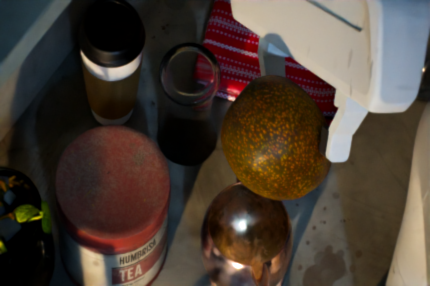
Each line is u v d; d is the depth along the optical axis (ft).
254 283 3.728
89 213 3.705
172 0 4.516
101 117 4.180
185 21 4.471
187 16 4.483
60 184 3.747
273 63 3.190
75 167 3.783
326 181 4.165
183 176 4.139
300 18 2.988
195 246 4.007
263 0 3.123
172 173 4.142
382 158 4.226
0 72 2.644
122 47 3.937
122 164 3.800
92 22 3.981
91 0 4.351
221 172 4.156
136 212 3.717
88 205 3.719
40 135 4.185
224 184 4.133
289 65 4.355
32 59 4.127
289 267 3.990
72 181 3.758
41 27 2.730
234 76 4.294
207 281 3.946
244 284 3.729
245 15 3.194
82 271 3.824
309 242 4.042
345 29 2.839
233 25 4.423
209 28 4.410
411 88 2.787
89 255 3.744
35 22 2.701
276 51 3.170
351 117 2.911
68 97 4.271
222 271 3.729
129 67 3.989
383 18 2.710
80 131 4.203
